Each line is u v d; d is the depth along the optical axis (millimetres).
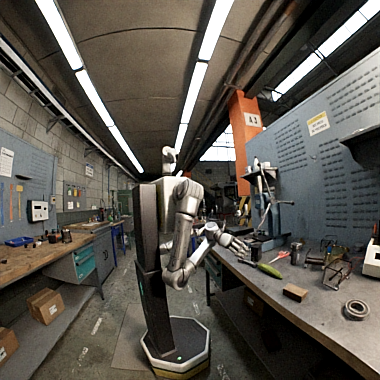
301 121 900
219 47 1250
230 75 1571
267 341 588
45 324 459
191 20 903
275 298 406
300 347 422
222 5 652
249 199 1903
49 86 1024
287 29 790
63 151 1669
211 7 747
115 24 771
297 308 303
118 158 4781
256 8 672
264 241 927
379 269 160
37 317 451
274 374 321
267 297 442
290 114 1007
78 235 1374
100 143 3208
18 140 680
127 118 2572
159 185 763
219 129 3133
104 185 3511
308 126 838
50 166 1338
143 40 1071
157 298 647
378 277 155
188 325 899
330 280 311
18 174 684
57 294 776
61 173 1638
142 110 2406
